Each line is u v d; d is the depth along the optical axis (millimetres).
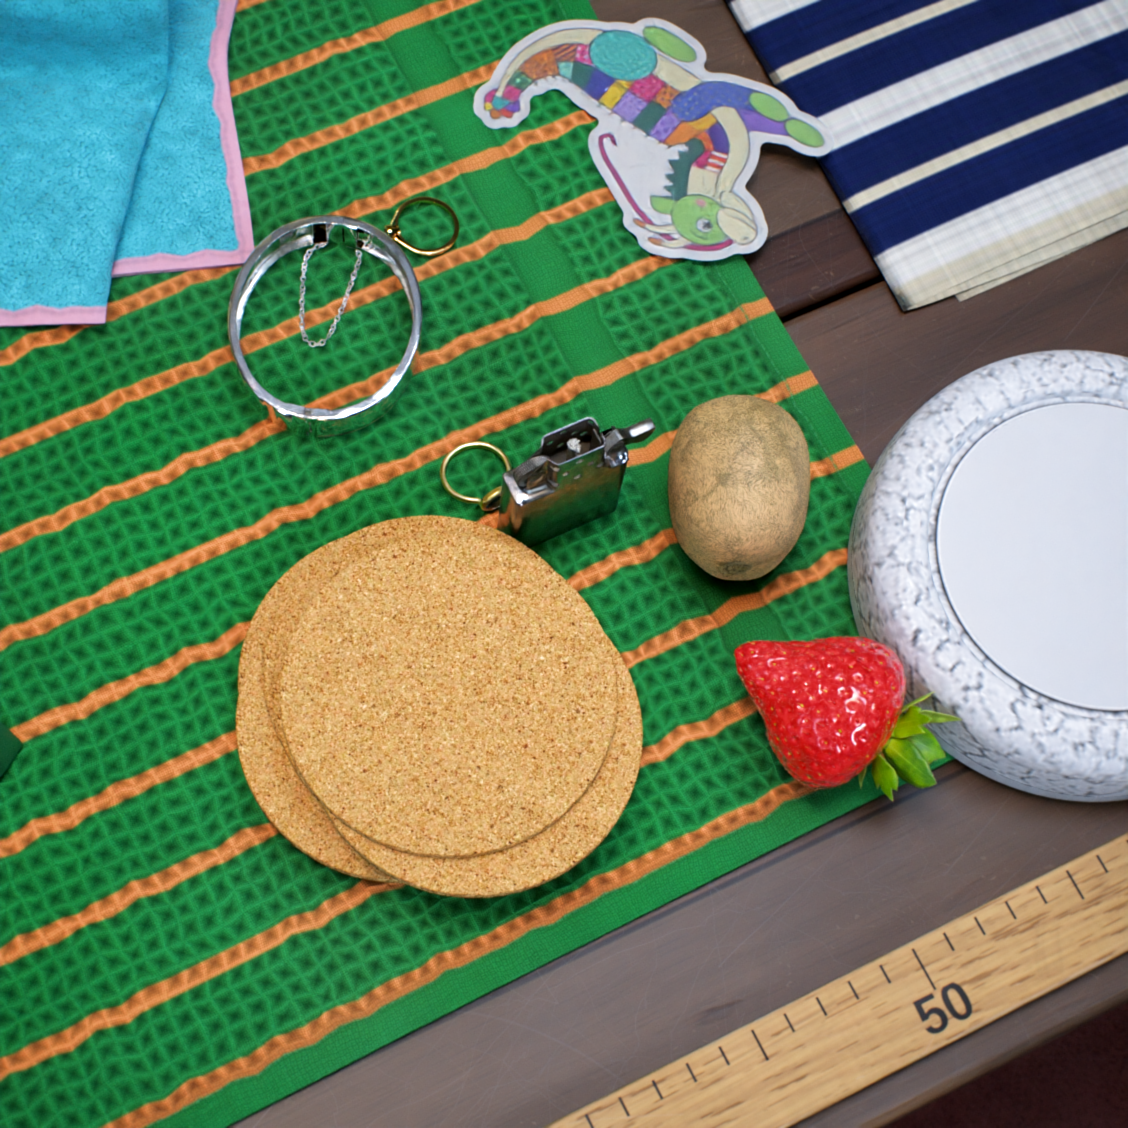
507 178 690
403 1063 596
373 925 606
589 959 609
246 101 694
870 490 637
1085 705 613
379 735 595
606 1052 600
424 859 588
